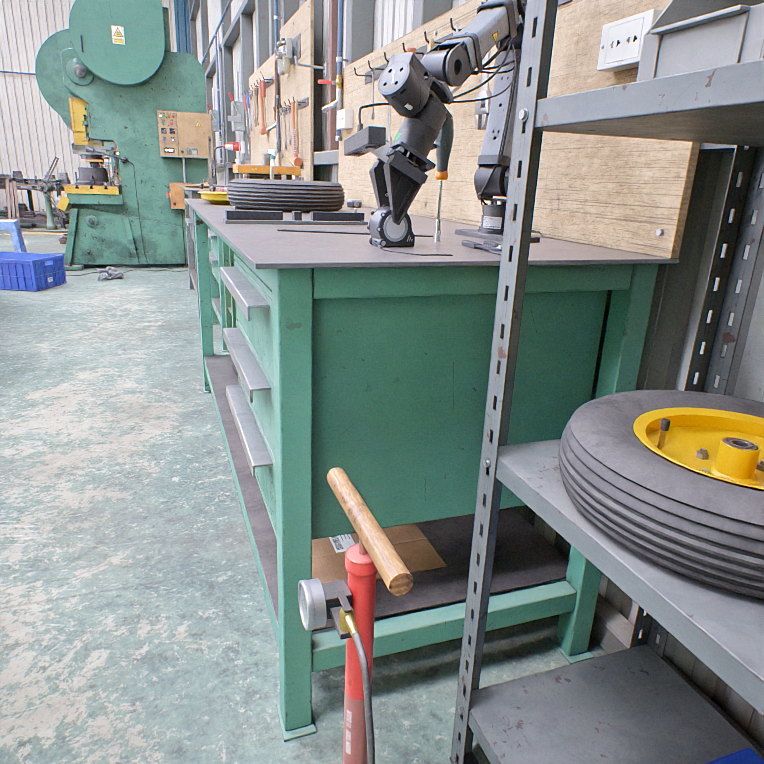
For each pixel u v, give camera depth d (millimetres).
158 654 1255
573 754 901
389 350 972
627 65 1012
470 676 950
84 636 1296
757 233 861
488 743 915
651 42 620
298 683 1059
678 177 964
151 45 5458
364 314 938
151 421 2419
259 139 4626
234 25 5613
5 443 2182
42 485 1904
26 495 1842
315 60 3253
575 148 1192
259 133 4606
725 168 1019
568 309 1062
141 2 5333
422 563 1293
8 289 4846
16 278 4817
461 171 1640
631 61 991
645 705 991
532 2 673
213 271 3686
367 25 2497
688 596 559
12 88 10264
